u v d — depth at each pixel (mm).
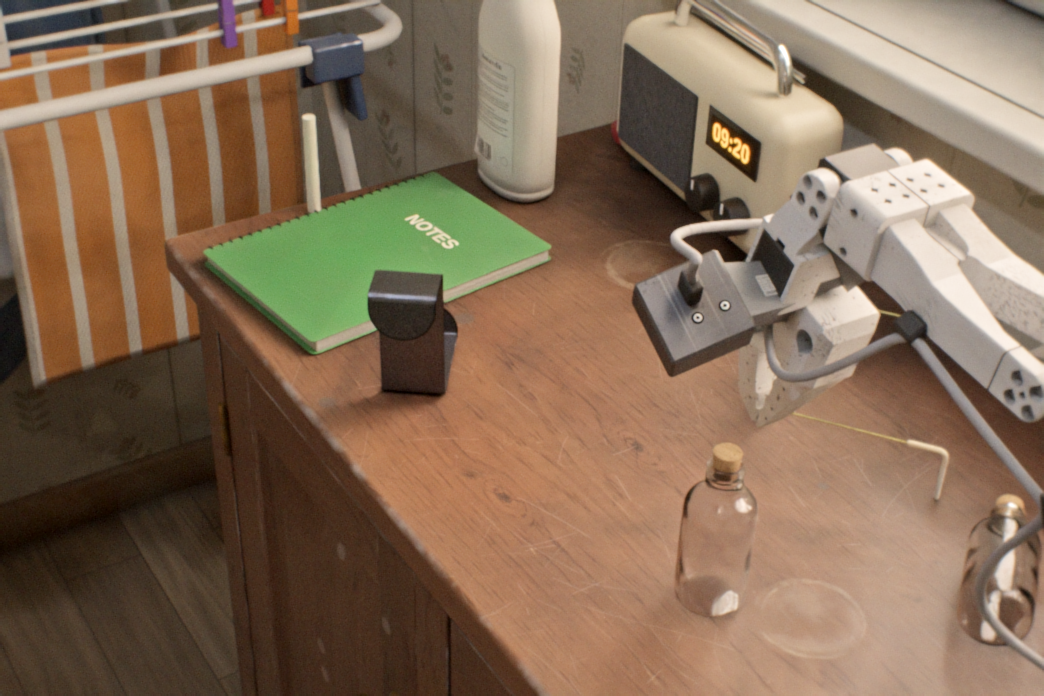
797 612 823
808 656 796
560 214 1181
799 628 813
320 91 1997
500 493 900
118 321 1491
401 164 1845
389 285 901
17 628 1985
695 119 1116
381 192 1179
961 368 1020
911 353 1033
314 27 1953
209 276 1093
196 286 1093
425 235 1126
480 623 814
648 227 1168
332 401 971
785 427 960
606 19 1374
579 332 1044
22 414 2031
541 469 919
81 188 1398
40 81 1328
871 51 1058
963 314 600
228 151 1464
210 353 1170
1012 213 1023
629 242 1148
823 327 698
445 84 1684
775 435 953
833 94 1142
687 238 1155
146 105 1401
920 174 654
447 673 925
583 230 1161
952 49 1064
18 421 2034
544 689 773
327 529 1069
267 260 1090
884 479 919
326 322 1025
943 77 1024
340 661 1116
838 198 645
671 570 848
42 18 1656
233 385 1145
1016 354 583
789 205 677
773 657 794
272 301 1046
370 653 1063
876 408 980
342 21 1873
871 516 890
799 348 716
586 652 794
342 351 1018
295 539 1126
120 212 1434
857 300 714
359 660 1080
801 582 842
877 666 791
